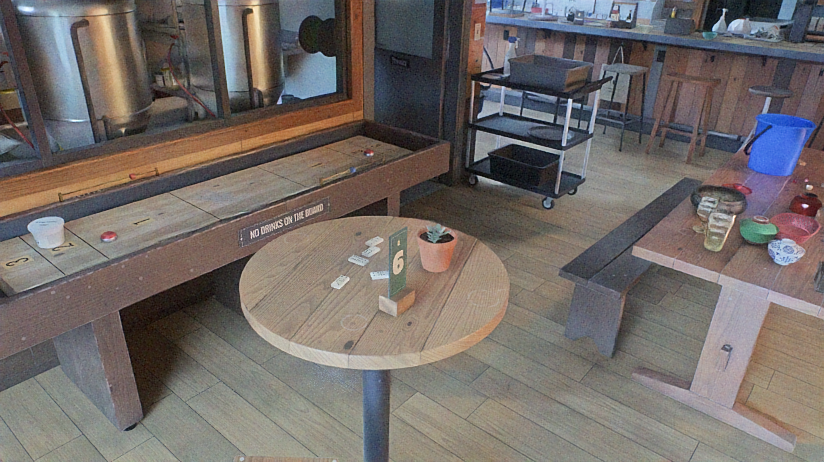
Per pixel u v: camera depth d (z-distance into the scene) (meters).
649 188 4.850
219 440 2.292
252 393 2.533
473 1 4.204
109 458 2.198
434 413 2.457
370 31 3.498
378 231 1.641
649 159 5.523
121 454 2.216
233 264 2.858
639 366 2.709
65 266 2.028
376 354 1.151
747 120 5.607
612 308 2.725
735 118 5.667
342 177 2.743
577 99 5.908
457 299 1.338
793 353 2.898
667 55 5.878
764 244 2.305
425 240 1.428
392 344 1.181
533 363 2.771
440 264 1.431
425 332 1.221
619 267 2.716
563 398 2.561
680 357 2.844
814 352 2.910
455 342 1.198
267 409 2.450
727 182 2.916
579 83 4.178
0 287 2.014
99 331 2.076
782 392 2.638
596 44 6.304
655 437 2.372
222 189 2.686
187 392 2.527
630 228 3.099
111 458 2.198
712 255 2.209
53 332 1.879
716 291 3.407
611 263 2.748
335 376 2.648
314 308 1.289
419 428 2.379
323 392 2.552
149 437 2.295
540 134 4.401
